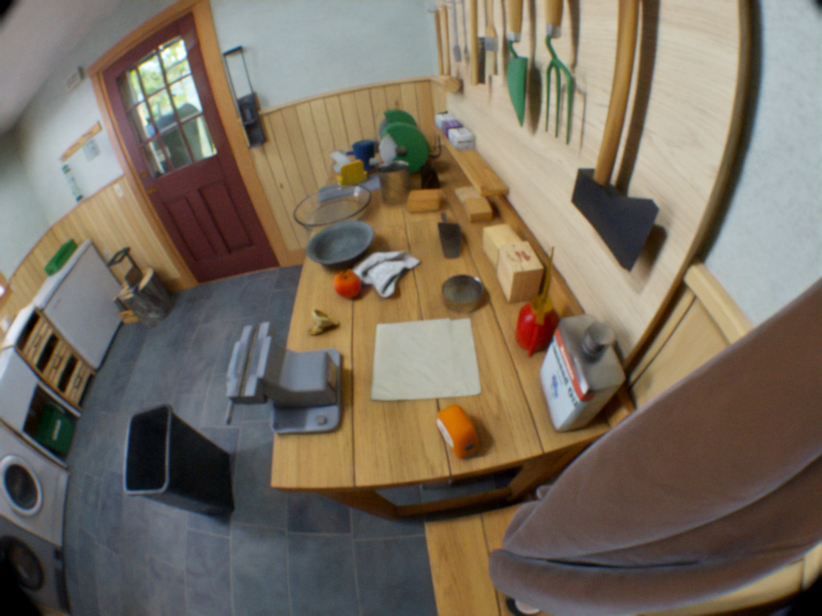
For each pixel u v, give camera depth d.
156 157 1.685
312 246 0.771
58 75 0.699
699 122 0.166
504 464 0.406
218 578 0.770
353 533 0.999
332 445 0.453
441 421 0.407
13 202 0.908
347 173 1.080
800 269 0.109
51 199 1.332
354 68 1.441
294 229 2.118
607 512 0.156
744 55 0.084
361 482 0.406
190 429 1.023
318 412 0.484
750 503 0.067
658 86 0.197
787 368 0.059
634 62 0.192
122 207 1.662
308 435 0.468
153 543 0.817
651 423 0.140
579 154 0.389
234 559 0.862
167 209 1.805
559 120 0.413
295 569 0.864
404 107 1.637
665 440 0.124
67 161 1.213
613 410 0.401
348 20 1.231
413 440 0.450
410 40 1.360
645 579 0.108
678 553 0.105
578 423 0.397
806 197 0.089
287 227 2.097
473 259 0.745
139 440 0.876
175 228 1.924
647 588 0.098
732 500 0.071
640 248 0.266
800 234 0.104
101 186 1.490
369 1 1.165
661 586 0.088
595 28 0.243
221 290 2.231
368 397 0.513
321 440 0.460
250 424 1.394
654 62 0.186
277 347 0.481
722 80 0.118
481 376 0.519
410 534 0.985
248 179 1.789
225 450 1.280
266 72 1.356
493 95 0.654
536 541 0.242
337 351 0.574
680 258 0.239
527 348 0.536
